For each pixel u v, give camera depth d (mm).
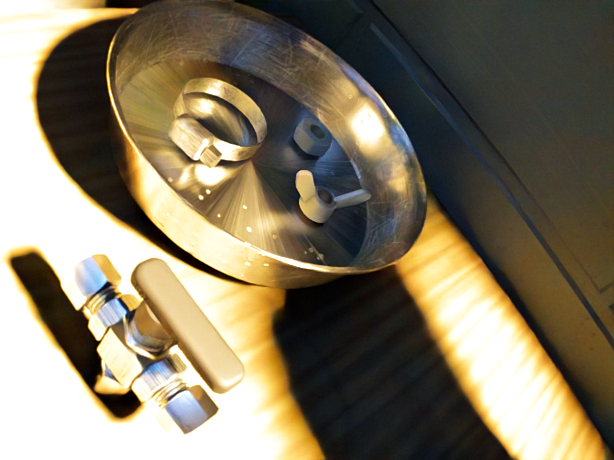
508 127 322
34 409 161
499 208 338
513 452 265
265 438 200
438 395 259
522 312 343
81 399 172
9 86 223
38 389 166
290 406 214
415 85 355
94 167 226
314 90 305
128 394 178
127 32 220
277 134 282
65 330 182
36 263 189
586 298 316
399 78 361
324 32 389
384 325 266
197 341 141
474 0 315
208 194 235
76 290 161
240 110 274
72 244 201
